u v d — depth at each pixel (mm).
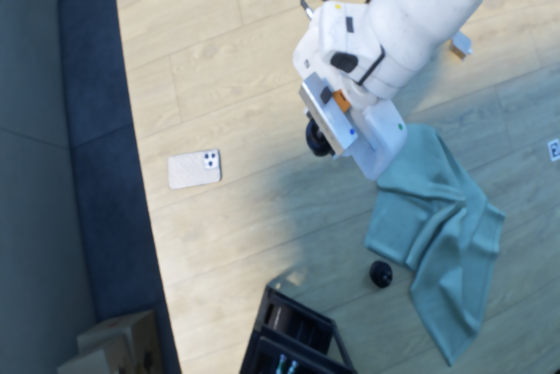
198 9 831
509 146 793
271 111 806
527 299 760
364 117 381
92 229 1538
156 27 828
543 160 789
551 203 779
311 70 425
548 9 826
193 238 783
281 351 453
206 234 783
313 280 772
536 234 773
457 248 733
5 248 1012
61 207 1412
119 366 1136
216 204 789
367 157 415
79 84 1600
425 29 270
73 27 1628
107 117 1583
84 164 1565
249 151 799
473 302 760
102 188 1554
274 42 821
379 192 786
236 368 756
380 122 376
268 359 501
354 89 387
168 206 789
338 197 787
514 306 759
